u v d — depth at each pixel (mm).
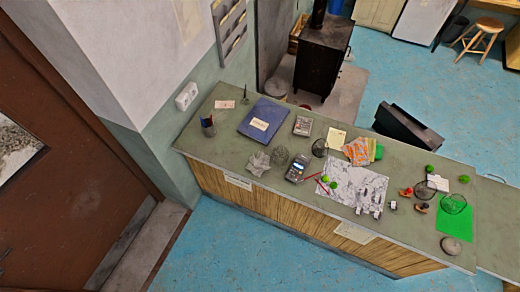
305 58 2623
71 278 1702
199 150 1592
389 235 1338
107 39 990
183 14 1339
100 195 1681
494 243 1335
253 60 2499
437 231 1351
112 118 1340
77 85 1186
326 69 2622
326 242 1990
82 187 1526
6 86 1026
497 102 3069
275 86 2806
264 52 2623
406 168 1540
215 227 2291
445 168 1542
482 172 2593
